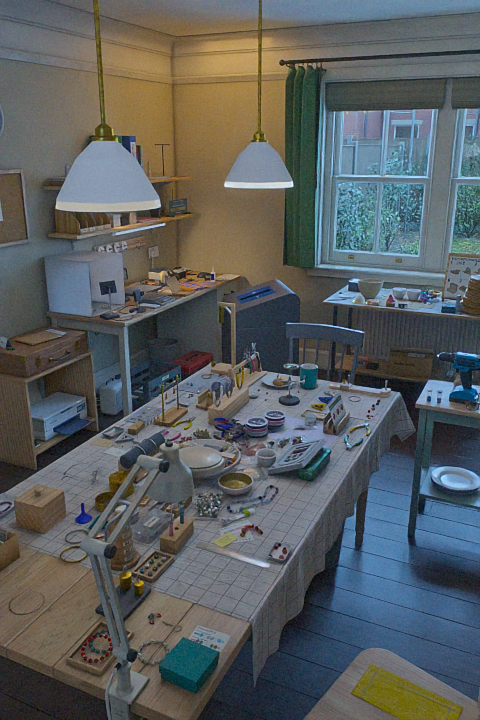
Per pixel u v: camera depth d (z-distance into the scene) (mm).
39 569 1660
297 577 1736
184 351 5407
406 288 4890
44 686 2230
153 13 4091
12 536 1694
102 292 3978
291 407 2677
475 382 4452
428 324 4811
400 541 3045
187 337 5351
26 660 1384
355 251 5084
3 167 3745
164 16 4187
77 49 4167
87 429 4242
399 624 2518
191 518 1883
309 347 5389
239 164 2234
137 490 2035
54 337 3821
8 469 3720
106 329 4071
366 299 4493
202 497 1956
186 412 2610
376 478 3618
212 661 1322
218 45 4936
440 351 4826
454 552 2962
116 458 2243
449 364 4824
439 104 4449
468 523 3189
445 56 4315
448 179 4604
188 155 5348
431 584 2746
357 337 3200
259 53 2166
